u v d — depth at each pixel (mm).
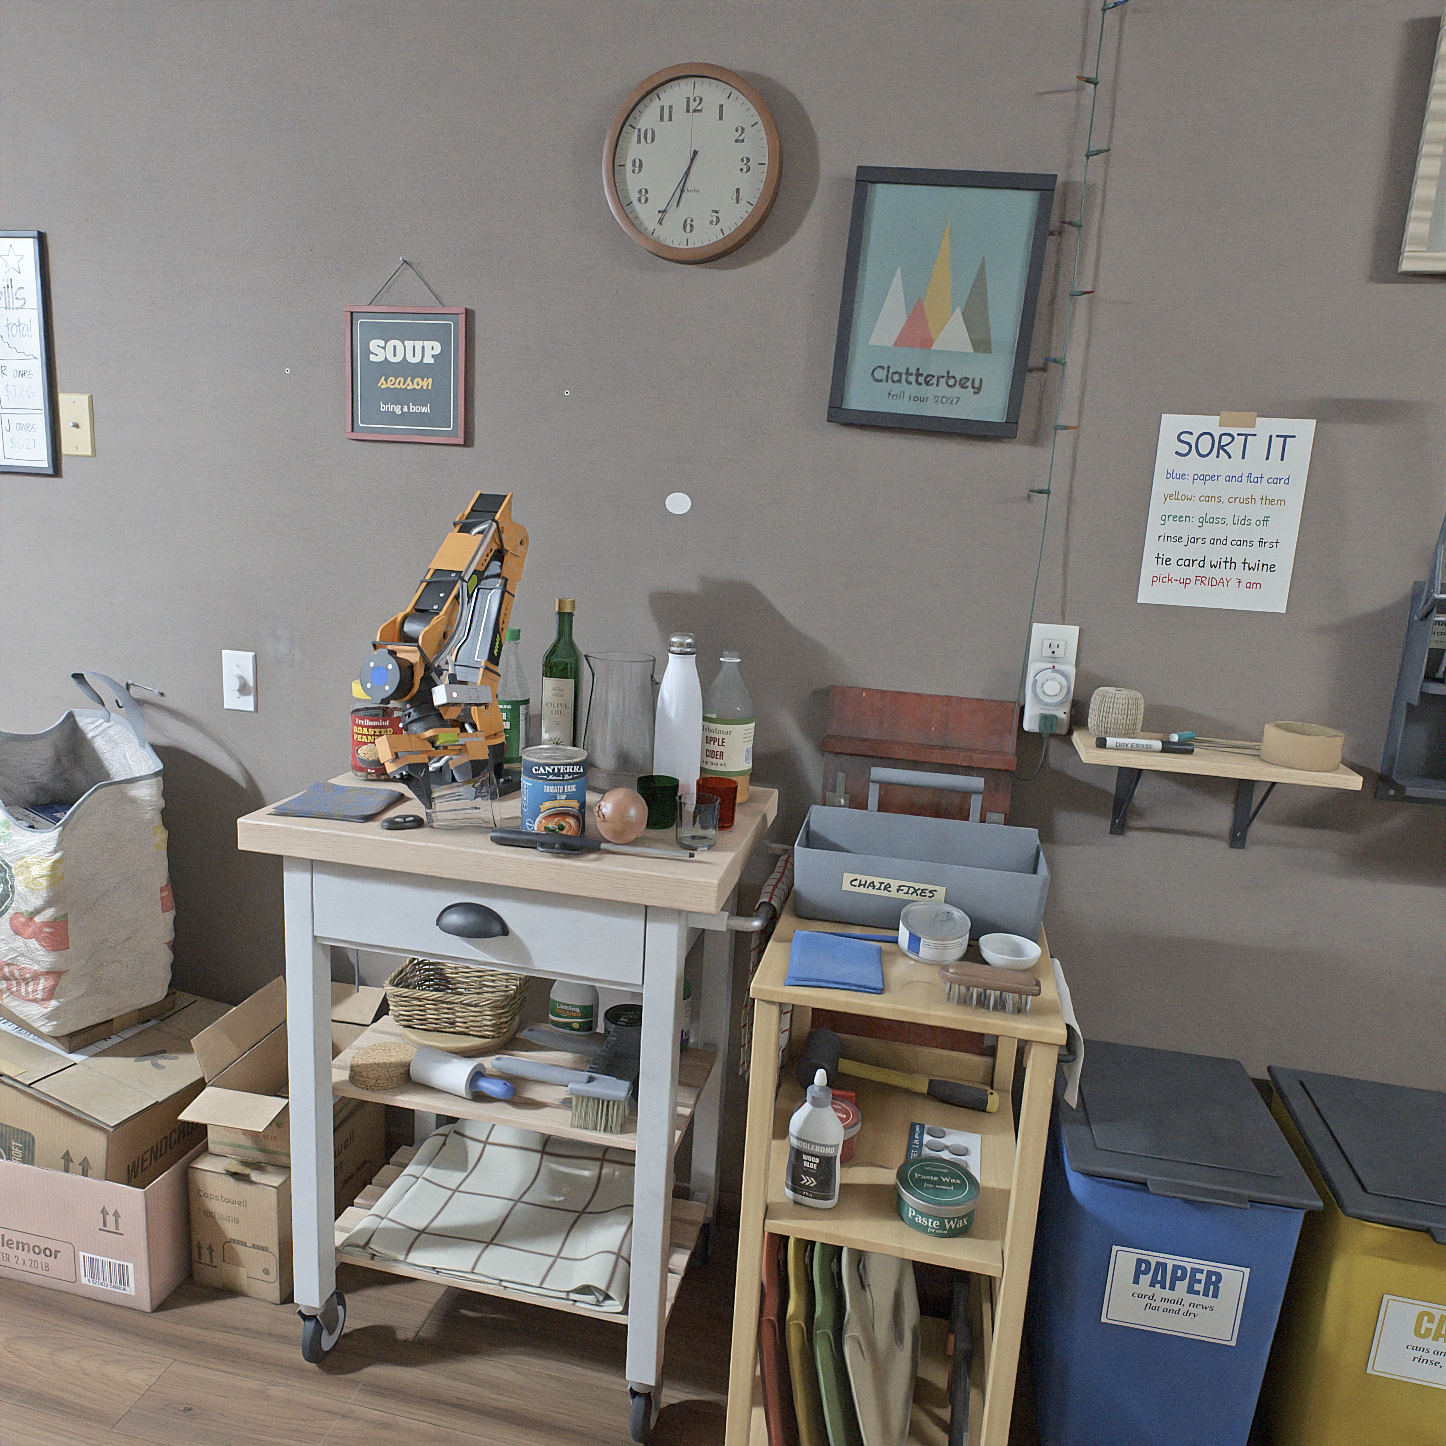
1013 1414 1610
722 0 1601
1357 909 1638
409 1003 1666
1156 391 1569
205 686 2012
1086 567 1634
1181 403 1564
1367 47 1437
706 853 1395
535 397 1773
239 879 2074
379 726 1618
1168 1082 1584
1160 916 1704
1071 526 1628
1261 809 1642
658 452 1745
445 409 1803
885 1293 1442
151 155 1844
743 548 1743
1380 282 1483
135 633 2025
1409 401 1501
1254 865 1659
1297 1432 1449
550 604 1833
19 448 1996
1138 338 1561
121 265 1894
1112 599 1634
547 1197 1747
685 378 1714
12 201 1917
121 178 1864
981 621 1682
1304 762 1445
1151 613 1625
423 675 1446
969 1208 1244
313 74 1757
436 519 1851
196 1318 1704
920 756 1643
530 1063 1512
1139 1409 1447
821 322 1653
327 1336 1621
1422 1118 1524
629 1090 1488
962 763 1631
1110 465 1600
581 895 1339
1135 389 1574
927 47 1553
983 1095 1514
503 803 1567
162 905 1884
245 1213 1723
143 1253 1688
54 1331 1662
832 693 1731
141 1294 1704
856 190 1580
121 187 1867
